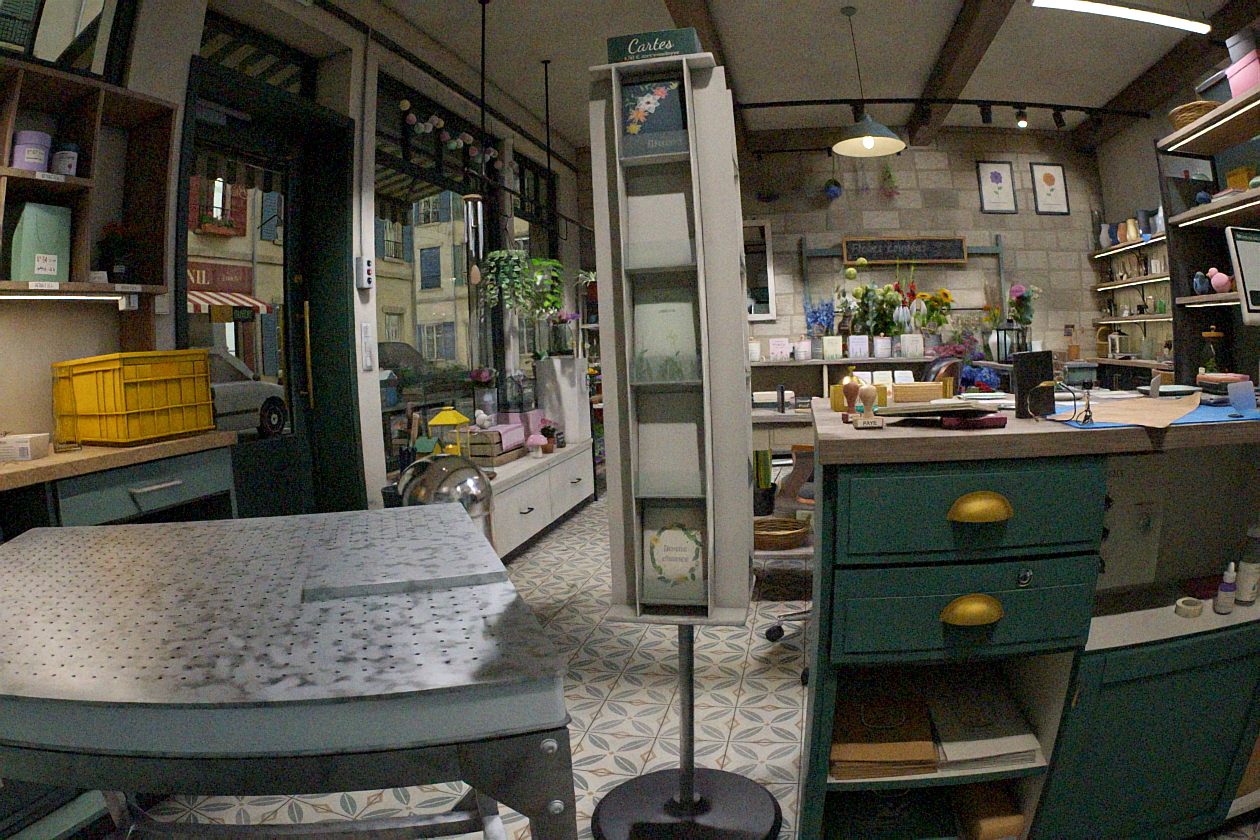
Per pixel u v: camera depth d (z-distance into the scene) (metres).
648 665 2.274
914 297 5.533
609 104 1.245
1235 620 0.794
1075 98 4.375
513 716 0.556
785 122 5.794
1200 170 3.353
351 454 3.130
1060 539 0.853
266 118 2.690
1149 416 0.874
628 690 2.094
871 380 3.027
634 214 1.235
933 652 0.919
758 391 3.166
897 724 1.081
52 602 0.634
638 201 1.235
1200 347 2.051
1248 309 1.044
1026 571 0.869
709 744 1.731
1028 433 0.855
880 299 3.669
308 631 0.640
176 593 0.724
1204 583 0.951
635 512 1.234
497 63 4.284
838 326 6.034
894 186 5.589
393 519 1.143
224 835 1.085
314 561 0.847
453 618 0.690
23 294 1.239
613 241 1.265
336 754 0.511
